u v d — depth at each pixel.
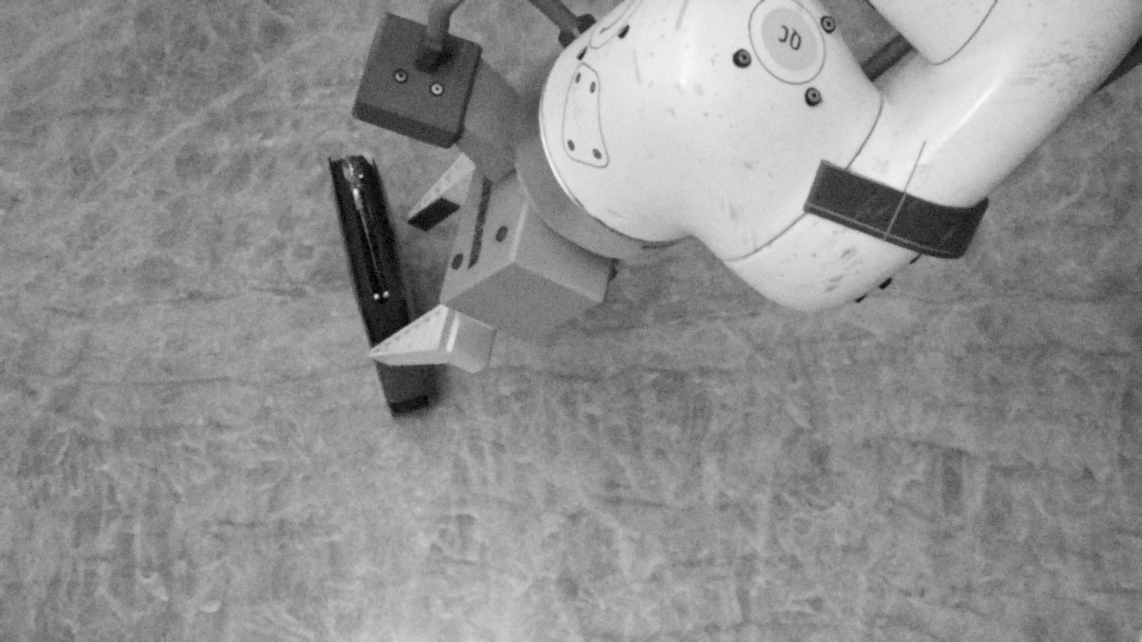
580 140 0.631
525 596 0.856
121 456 0.893
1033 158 0.944
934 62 0.616
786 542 0.863
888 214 0.607
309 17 0.995
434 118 0.658
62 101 0.978
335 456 0.889
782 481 0.876
